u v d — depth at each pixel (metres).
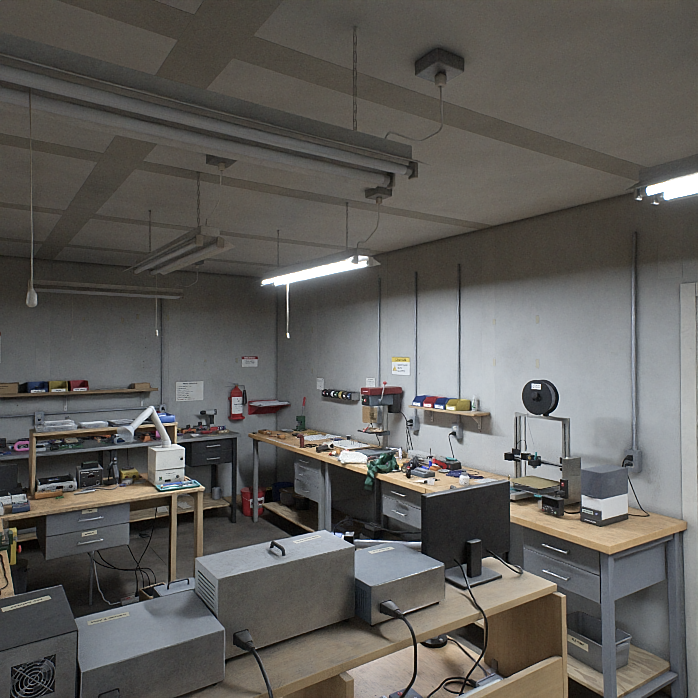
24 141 2.344
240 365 6.439
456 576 1.455
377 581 1.223
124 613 1.072
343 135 1.428
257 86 1.836
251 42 1.578
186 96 1.204
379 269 4.989
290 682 1.016
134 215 3.593
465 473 3.531
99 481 3.682
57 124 2.165
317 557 1.182
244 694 0.983
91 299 5.571
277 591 1.129
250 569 1.104
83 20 1.490
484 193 3.074
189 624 1.026
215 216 3.603
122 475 3.799
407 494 3.669
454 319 4.203
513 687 1.306
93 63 1.104
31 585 4.239
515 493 3.124
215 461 5.571
